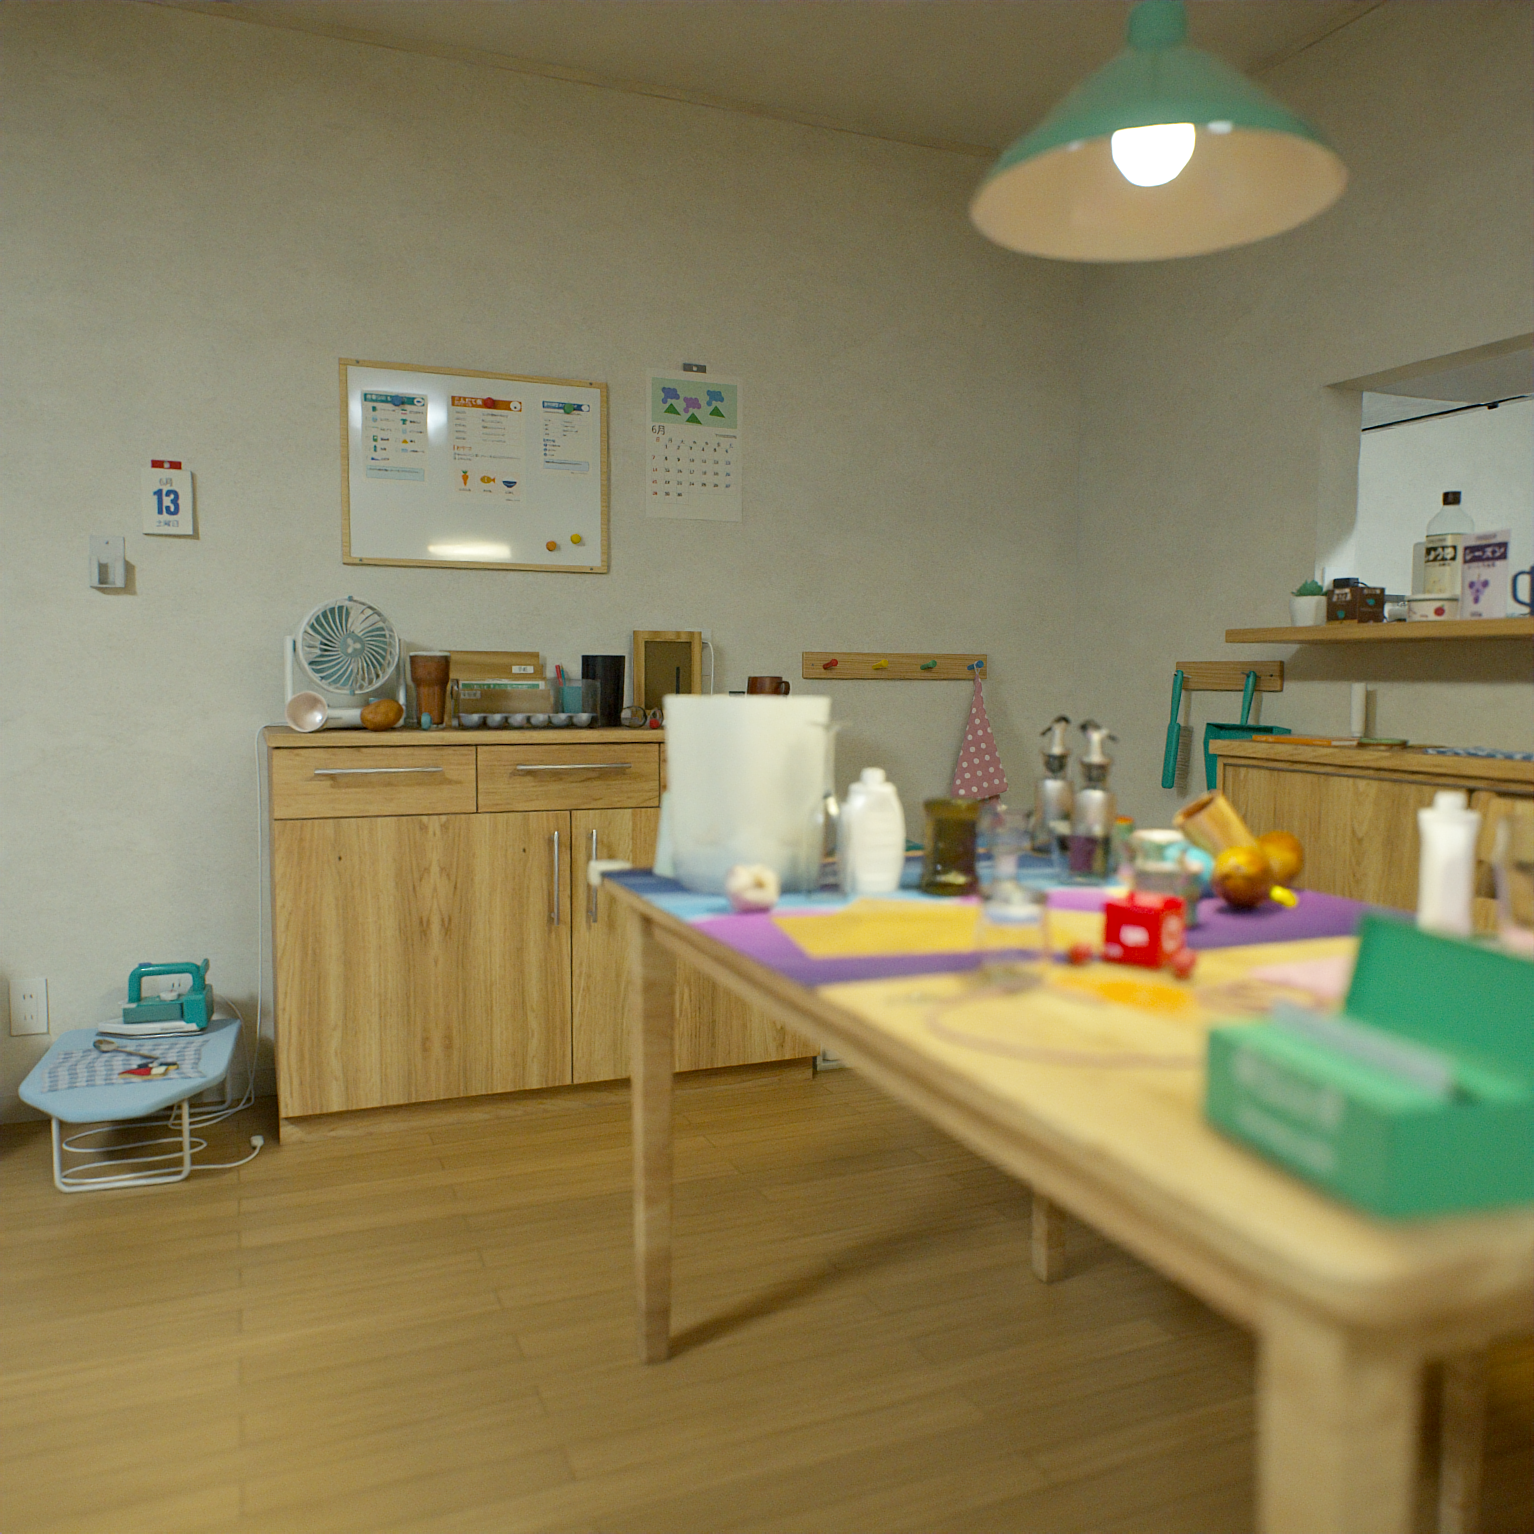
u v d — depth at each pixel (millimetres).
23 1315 1964
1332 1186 695
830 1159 2621
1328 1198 688
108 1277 2089
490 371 3055
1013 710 3692
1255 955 1289
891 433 3480
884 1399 1754
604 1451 1632
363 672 2898
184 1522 1490
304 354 2910
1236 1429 1690
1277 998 809
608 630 3224
